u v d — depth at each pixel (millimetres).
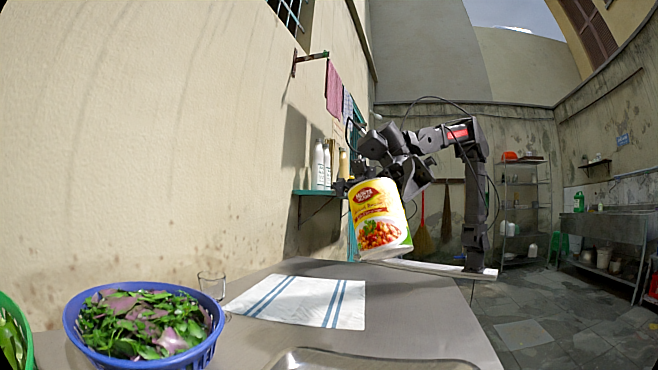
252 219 704
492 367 186
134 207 326
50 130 148
